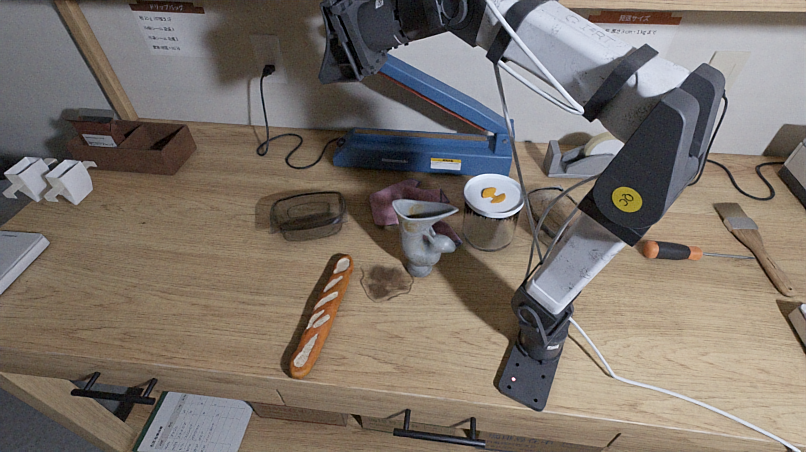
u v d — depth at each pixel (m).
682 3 0.612
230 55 1.042
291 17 0.958
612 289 0.760
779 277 0.762
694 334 0.694
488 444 1.156
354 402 0.733
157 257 0.826
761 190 0.950
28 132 1.309
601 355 0.642
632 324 0.708
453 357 0.668
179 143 1.021
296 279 0.783
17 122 1.286
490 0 0.385
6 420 1.434
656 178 0.350
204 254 0.830
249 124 1.181
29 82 1.177
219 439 1.211
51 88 1.182
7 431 1.409
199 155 1.070
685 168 0.378
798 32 0.855
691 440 0.608
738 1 0.602
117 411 1.448
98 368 0.704
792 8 0.601
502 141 0.925
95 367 0.703
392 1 0.482
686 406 0.612
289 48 1.010
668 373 0.647
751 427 0.588
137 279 0.788
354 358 0.669
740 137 1.025
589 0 0.623
